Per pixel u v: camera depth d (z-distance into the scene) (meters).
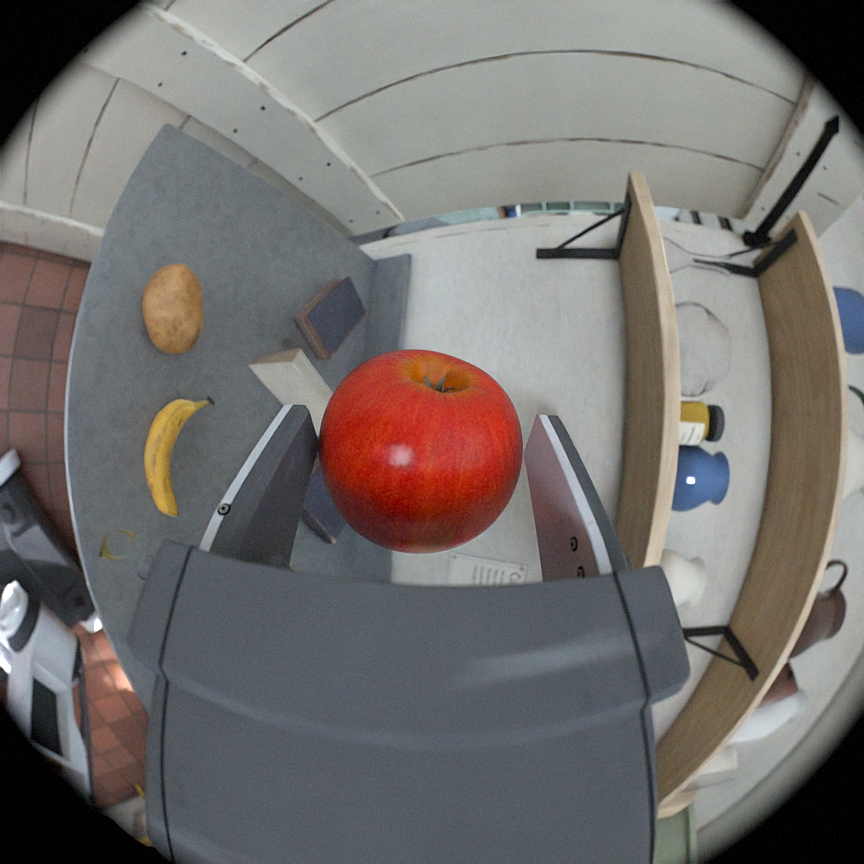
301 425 0.090
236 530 0.055
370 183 0.456
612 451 0.472
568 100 0.235
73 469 0.160
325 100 0.257
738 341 0.369
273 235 0.383
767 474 0.340
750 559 0.341
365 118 0.305
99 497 0.188
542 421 0.094
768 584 0.262
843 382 0.149
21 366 0.297
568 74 0.189
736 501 0.368
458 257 0.586
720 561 0.372
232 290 0.340
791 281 0.230
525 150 0.359
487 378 0.108
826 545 0.152
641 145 0.272
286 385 0.396
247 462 0.071
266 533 0.066
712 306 0.389
